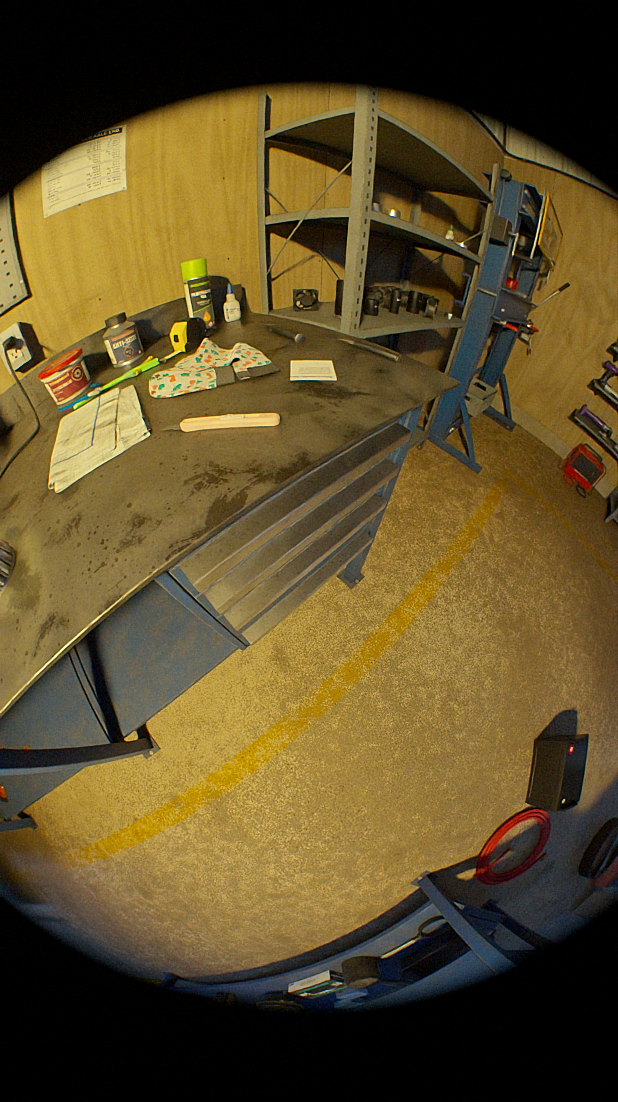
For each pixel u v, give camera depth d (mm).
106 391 399
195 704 902
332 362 417
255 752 824
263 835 642
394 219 332
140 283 416
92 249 241
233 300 545
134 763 741
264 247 502
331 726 885
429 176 294
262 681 966
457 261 1007
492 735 826
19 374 340
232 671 979
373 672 990
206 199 290
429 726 873
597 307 711
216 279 548
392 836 635
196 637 859
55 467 267
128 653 810
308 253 627
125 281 383
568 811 519
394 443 428
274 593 505
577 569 1228
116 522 236
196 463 277
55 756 345
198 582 297
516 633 1052
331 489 381
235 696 931
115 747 593
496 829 579
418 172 285
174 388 364
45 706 646
